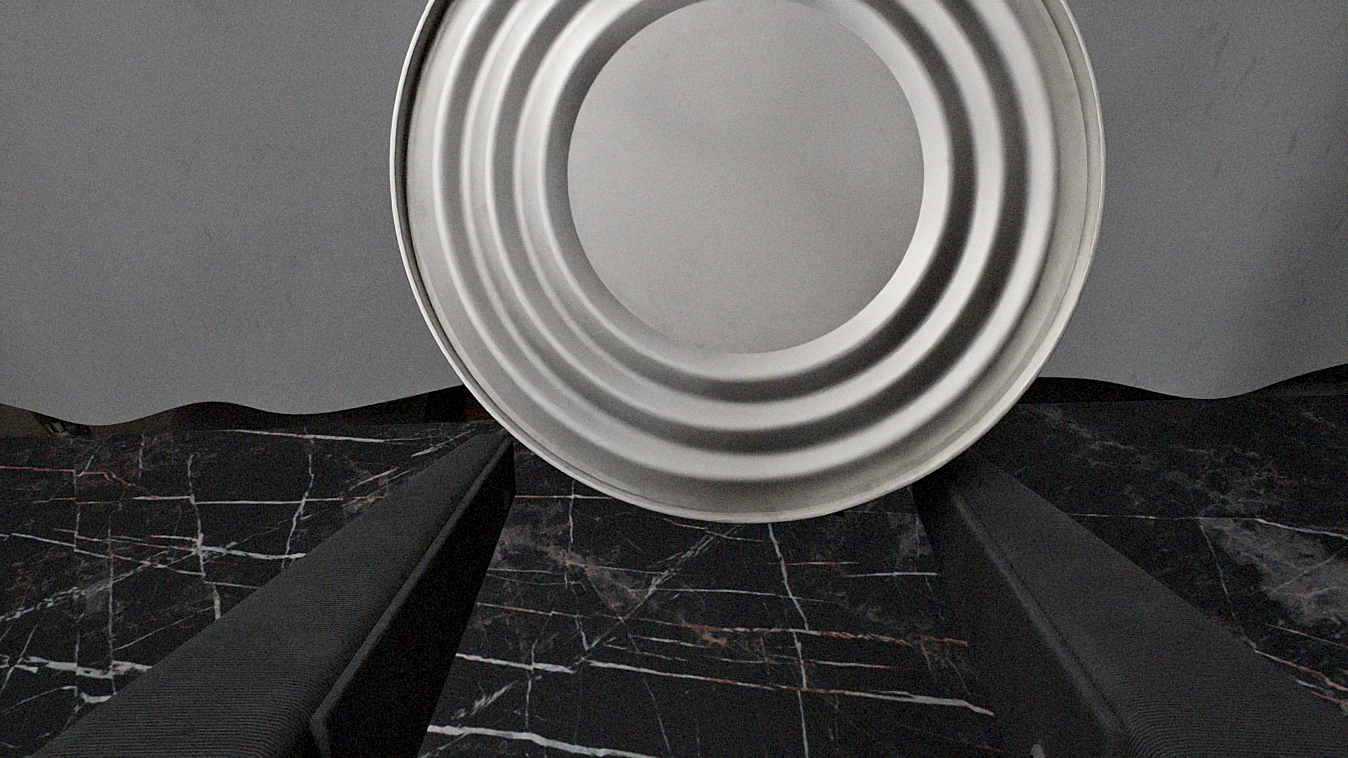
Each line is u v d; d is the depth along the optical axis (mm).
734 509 115
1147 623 87
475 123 115
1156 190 556
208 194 558
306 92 531
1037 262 116
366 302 624
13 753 527
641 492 115
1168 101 522
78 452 665
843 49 116
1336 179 536
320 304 618
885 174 116
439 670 106
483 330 115
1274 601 542
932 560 569
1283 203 542
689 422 115
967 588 113
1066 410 640
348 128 549
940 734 501
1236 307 590
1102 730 75
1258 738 71
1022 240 116
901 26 116
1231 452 610
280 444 659
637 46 116
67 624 576
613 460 115
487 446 138
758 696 520
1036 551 102
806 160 116
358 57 525
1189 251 575
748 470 115
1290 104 506
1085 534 107
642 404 115
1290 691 77
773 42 116
